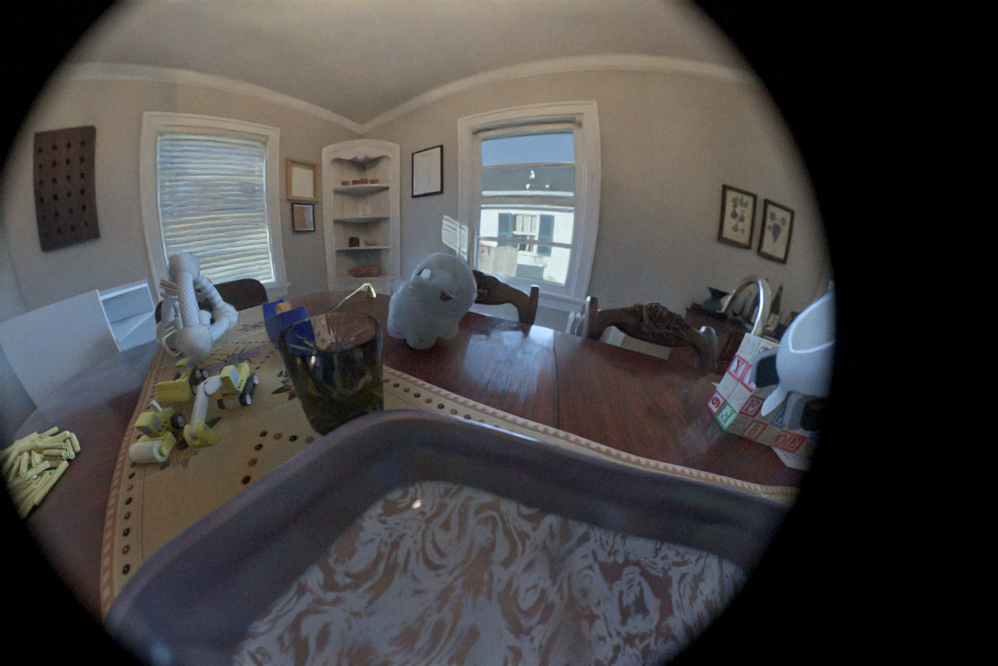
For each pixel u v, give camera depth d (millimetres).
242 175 1008
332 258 1853
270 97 847
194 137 632
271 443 133
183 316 216
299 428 154
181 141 599
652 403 134
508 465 94
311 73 751
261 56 479
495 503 88
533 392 197
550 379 215
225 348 284
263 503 58
